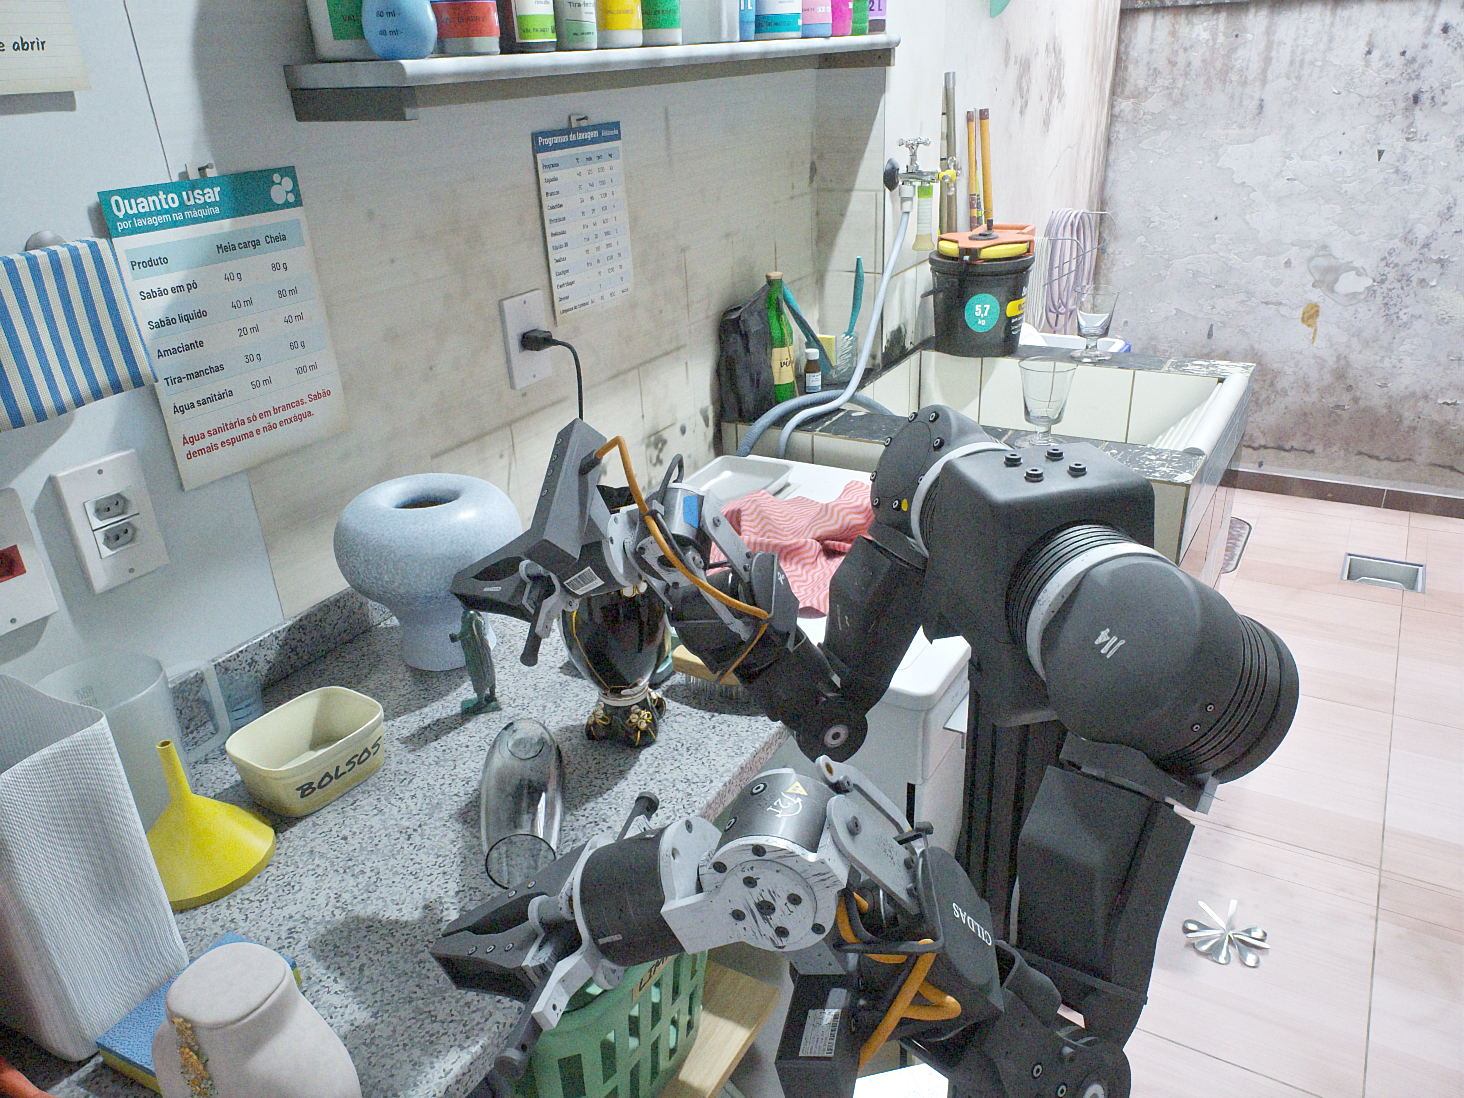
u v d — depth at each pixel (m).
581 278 1.547
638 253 1.664
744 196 1.900
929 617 0.807
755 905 0.448
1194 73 3.422
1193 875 2.126
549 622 0.812
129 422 1.027
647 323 1.718
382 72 1.035
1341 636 2.910
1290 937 1.974
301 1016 0.667
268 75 1.085
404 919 0.873
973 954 0.490
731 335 1.863
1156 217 3.635
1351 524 3.537
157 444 1.055
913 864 0.485
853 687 0.888
